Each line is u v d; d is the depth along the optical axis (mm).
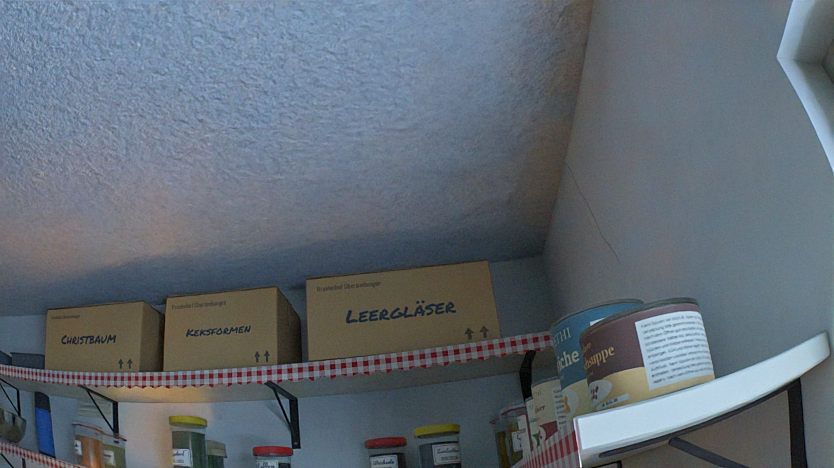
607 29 704
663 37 530
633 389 331
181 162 974
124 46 701
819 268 295
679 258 595
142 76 765
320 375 1143
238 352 1201
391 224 1263
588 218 984
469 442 1284
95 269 1314
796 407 309
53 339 1258
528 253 1477
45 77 699
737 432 436
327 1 703
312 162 1026
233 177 1037
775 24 294
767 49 322
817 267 298
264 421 1360
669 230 617
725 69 410
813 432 276
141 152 929
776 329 371
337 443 1316
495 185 1161
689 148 528
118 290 1442
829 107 286
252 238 1255
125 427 1372
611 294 895
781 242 360
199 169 1000
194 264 1342
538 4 737
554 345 514
